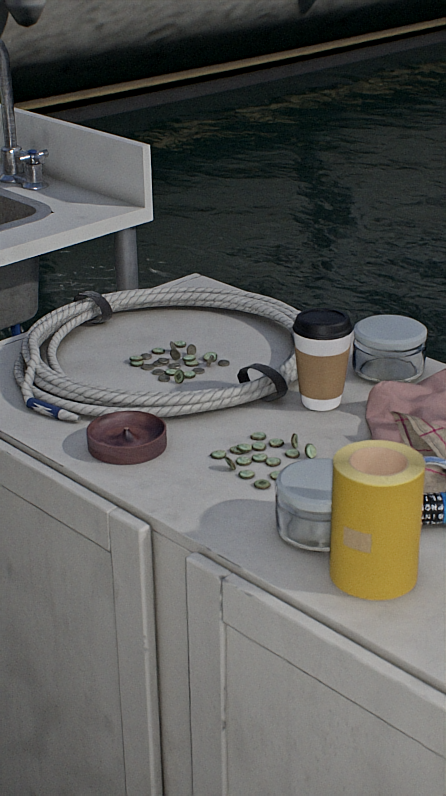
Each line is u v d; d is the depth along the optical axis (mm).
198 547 1164
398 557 1063
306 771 1134
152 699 1292
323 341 1348
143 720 1308
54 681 1442
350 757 1080
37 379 1437
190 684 1218
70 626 1371
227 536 1172
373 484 1029
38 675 1467
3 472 1356
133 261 1847
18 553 1404
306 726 1112
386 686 1005
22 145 1986
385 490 1029
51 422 1384
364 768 1070
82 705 1411
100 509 1236
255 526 1187
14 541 1402
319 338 1347
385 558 1059
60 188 1902
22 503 1360
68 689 1423
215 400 1387
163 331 1608
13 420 1389
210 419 1386
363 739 1058
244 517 1202
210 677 1188
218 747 1218
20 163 1880
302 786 1146
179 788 1336
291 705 1118
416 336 1442
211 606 1149
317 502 1117
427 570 1118
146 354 1537
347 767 1087
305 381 1384
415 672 1000
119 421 1357
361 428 1363
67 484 1276
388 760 1043
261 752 1177
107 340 1584
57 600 1373
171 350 1526
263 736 1166
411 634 1035
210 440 1342
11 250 1667
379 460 1089
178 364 1511
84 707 1409
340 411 1400
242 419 1385
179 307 1680
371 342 1438
